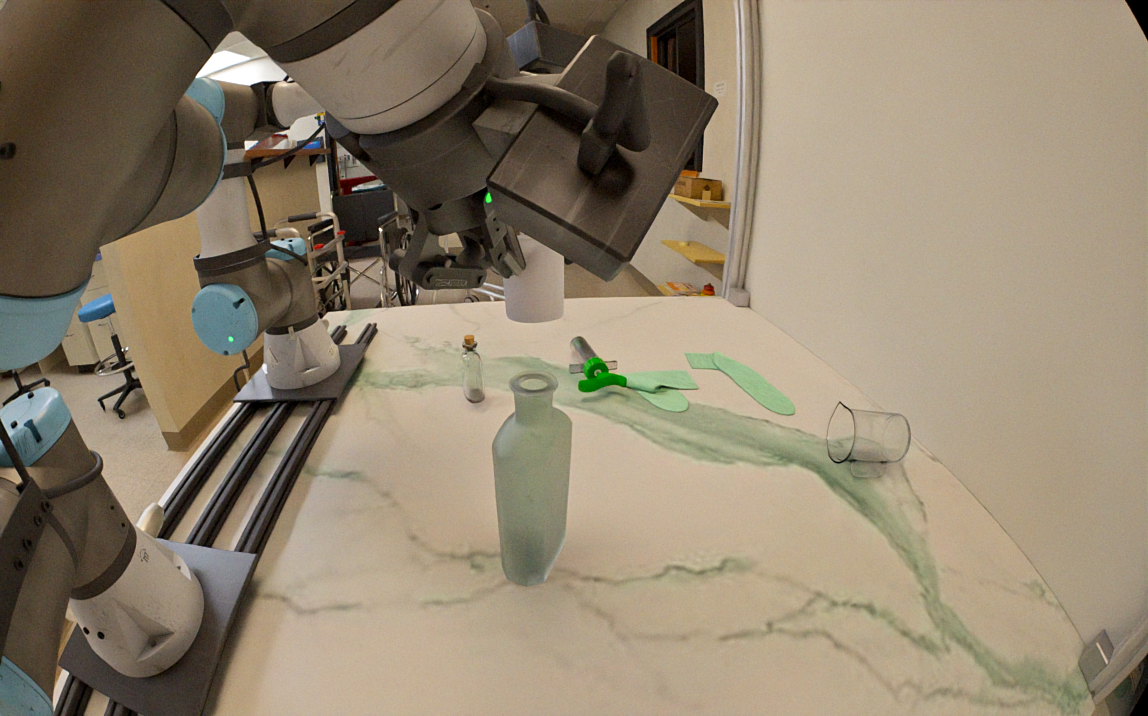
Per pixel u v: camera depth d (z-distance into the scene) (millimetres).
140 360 1311
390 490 429
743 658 243
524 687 243
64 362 2438
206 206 362
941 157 337
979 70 216
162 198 99
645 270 3353
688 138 107
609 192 108
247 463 429
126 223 82
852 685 193
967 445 343
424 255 196
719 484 420
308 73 92
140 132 58
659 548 352
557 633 283
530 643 276
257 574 314
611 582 324
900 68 351
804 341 725
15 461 103
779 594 288
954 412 370
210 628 231
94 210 57
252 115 378
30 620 73
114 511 192
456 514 400
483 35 115
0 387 1980
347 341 786
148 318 1309
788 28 566
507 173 109
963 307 349
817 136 591
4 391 1917
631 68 65
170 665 190
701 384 613
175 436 1486
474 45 111
